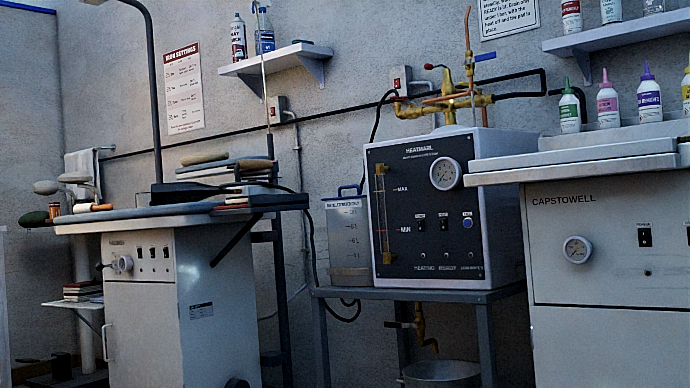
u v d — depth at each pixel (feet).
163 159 11.034
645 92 5.466
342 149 8.463
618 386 4.392
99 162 12.377
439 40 7.478
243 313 7.837
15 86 12.609
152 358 7.499
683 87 5.300
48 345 12.695
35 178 12.760
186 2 10.511
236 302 7.769
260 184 6.747
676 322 4.150
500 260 5.700
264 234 7.931
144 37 11.302
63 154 13.228
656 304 4.230
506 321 7.030
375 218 6.308
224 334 7.597
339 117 8.482
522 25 6.808
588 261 4.507
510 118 6.938
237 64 8.855
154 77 9.889
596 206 4.462
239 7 9.686
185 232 7.298
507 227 5.850
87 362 11.815
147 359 7.566
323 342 6.642
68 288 9.018
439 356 7.591
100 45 12.243
